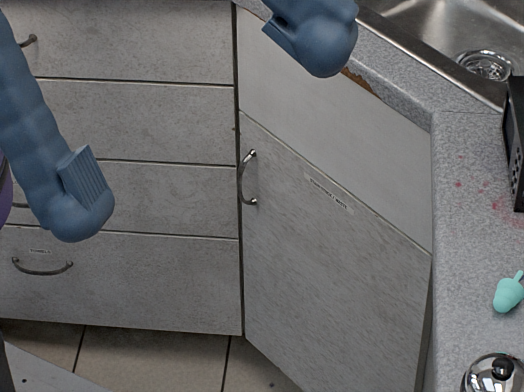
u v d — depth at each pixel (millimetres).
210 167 1926
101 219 672
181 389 2253
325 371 1999
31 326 2376
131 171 1948
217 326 2190
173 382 2266
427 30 1880
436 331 1168
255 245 1996
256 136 1828
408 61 1497
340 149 1656
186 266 2089
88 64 1807
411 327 1715
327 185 1726
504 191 1311
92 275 2130
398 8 1918
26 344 2340
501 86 1452
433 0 1942
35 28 1769
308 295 1925
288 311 2008
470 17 1907
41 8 1743
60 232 661
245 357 2312
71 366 2297
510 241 1251
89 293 2164
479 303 1185
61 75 1826
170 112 1856
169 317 2186
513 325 1162
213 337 2352
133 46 1776
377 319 1783
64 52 1795
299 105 1689
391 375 1825
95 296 2168
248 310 2134
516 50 1840
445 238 1256
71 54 1796
